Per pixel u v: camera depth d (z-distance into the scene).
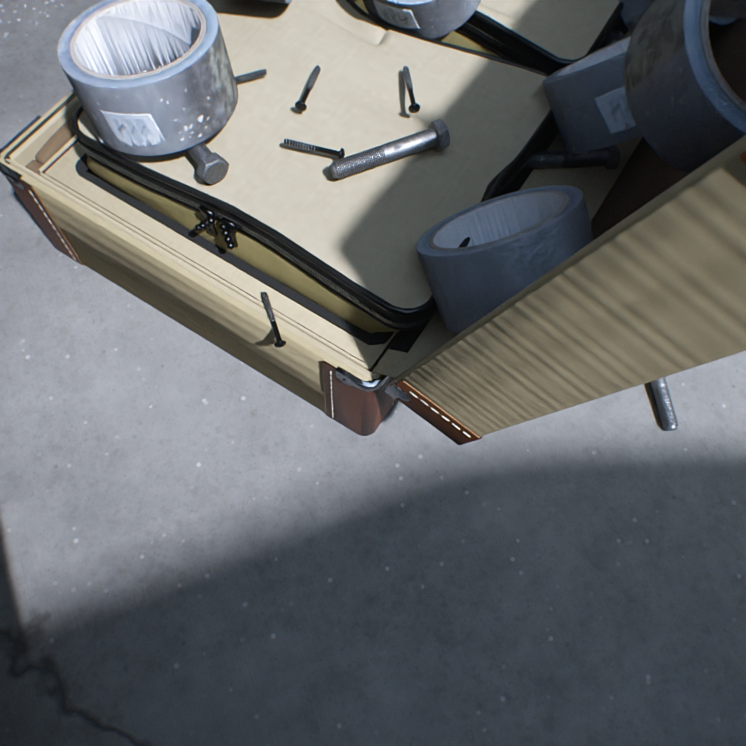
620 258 0.230
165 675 0.493
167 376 0.584
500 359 0.333
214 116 0.447
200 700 0.488
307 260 0.449
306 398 0.572
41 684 0.487
